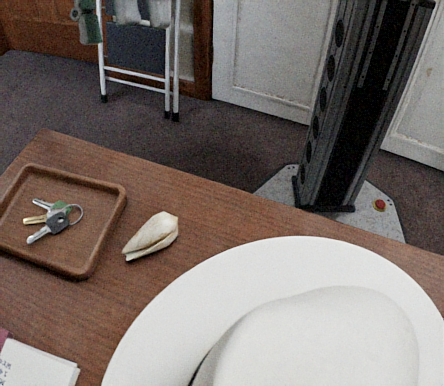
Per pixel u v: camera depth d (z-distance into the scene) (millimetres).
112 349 319
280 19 1359
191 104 1771
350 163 956
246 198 425
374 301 247
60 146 464
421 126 1460
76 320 332
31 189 415
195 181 437
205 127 1680
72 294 348
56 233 376
